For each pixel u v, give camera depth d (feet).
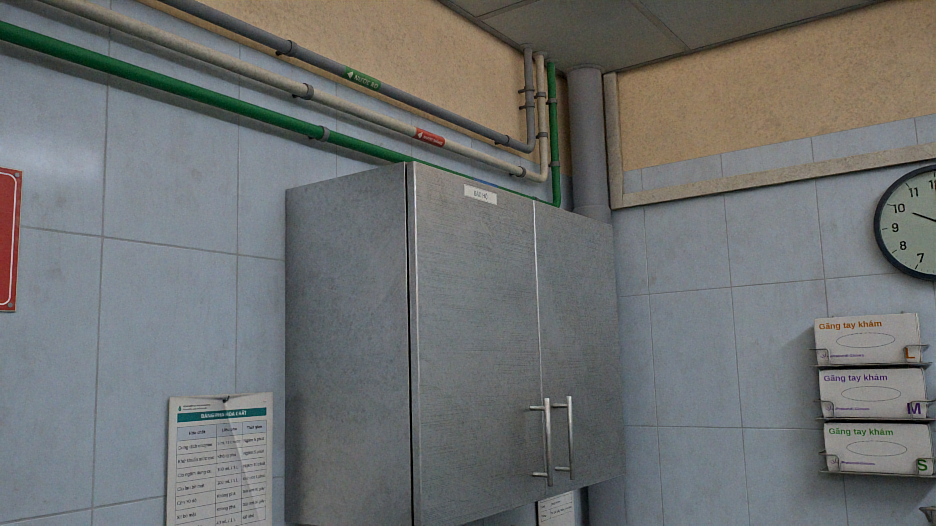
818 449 6.684
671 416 7.466
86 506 3.616
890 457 6.131
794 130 7.060
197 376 4.179
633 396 7.711
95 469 3.669
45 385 3.521
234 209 4.500
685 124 7.672
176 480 3.980
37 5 3.673
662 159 7.778
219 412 4.236
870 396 6.253
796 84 7.088
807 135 6.989
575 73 7.957
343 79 5.399
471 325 4.534
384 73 5.781
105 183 3.862
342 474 4.324
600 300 6.018
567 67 7.995
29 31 3.485
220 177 4.442
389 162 5.713
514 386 4.853
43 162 3.619
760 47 7.313
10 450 3.371
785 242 7.007
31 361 3.481
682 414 7.405
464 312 4.489
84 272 3.725
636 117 7.989
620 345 7.844
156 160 4.111
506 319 4.858
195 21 4.418
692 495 7.276
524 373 4.969
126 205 3.942
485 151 6.826
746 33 7.300
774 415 6.919
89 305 3.728
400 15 6.019
